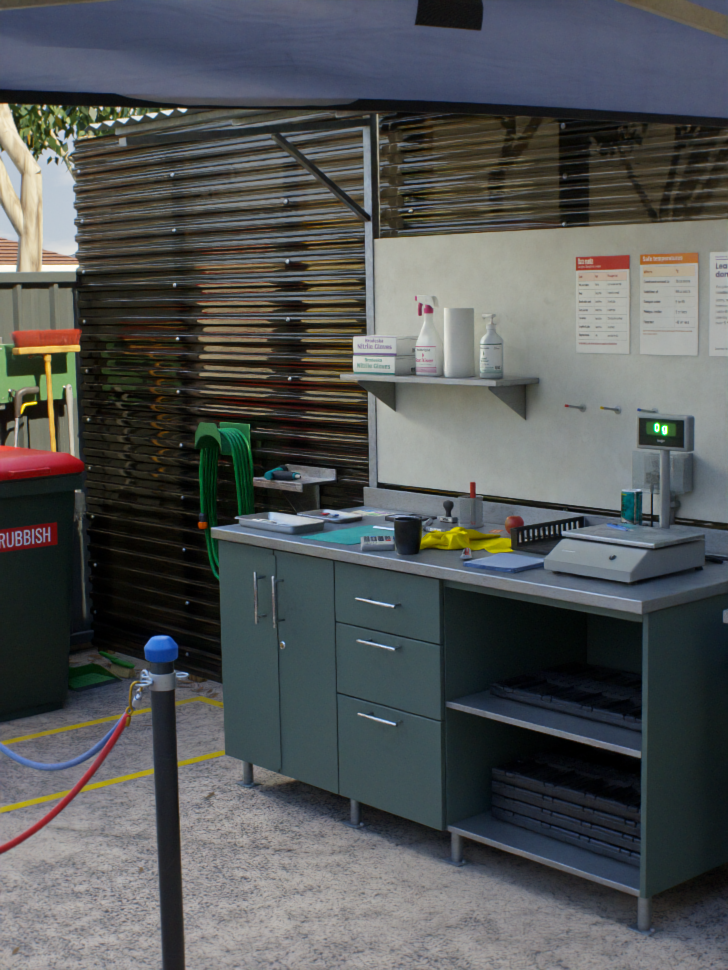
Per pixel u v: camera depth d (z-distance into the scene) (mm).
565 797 4199
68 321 7017
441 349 5031
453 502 5174
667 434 4173
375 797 4597
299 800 5025
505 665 4512
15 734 5844
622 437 4621
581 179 4753
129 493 7302
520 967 3735
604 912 4059
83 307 7065
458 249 5063
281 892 4243
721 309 4306
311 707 4788
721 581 3964
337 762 4718
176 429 7470
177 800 3241
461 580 4201
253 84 1413
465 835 4345
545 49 1680
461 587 4261
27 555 5980
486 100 1622
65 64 1293
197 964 3785
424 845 4589
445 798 4393
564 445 4799
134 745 5676
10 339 6825
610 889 4216
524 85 1667
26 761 3701
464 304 5067
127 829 4771
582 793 4155
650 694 3807
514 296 4896
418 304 5073
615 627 4667
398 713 4481
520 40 1651
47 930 4002
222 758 5500
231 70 1396
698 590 3891
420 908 4113
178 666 6895
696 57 1853
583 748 4599
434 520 5135
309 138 5768
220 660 6535
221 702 6264
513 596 4114
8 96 1265
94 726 5938
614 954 3796
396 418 5370
